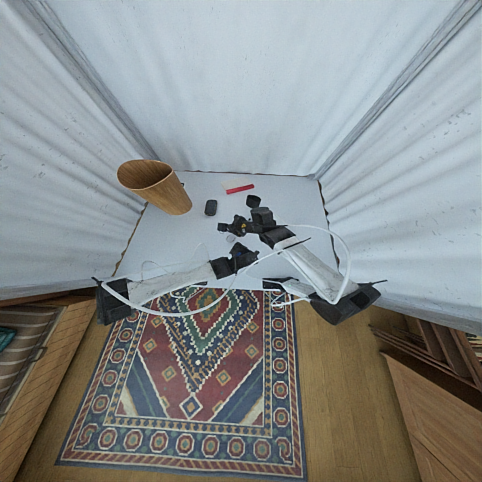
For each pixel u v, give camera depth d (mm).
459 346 721
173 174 530
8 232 337
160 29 369
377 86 467
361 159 587
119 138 607
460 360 739
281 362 1084
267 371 1061
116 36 388
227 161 840
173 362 1075
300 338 1158
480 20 306
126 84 488
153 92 510
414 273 375
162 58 422
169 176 505
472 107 302
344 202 676
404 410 898
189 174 919
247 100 519
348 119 572
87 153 488
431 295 343
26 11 335
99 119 523
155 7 338
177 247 692
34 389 854
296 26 358
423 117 392
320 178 890
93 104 490
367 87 466
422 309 326
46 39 372
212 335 1154
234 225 403
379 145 513
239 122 601
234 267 377
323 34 366
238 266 368
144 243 699
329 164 774
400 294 407
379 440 920
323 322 1211
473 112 302
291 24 355
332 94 489
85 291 1292
